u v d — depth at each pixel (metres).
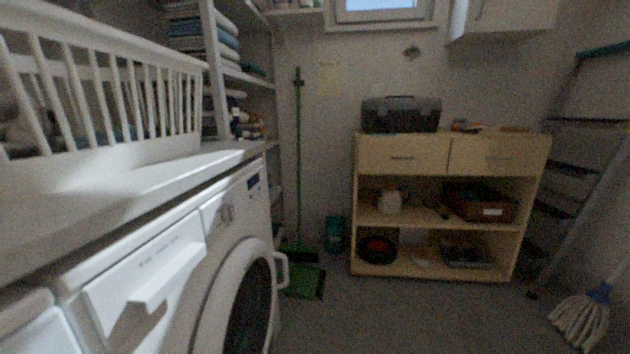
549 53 1.263
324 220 1.721
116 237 0.291
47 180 0.294
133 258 0.294
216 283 0.479
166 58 0.469
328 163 1.581
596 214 1.134
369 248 1.426
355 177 1.157
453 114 1.407
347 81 1.408
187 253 0.378
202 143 0.752
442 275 1.289
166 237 0.350
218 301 0.456
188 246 0.398
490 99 1.361
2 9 0.236
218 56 0.756
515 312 1.125
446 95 1.378
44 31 0.272
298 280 1.356
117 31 0.348
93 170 0.350
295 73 1.423
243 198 0.627
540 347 0.960
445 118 1.418
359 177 1.582
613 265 1.061
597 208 1.130
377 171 1.117
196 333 0.447
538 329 1.037
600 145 1.120
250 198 0.670
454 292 1.253
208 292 0.486
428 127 1.173
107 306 0.262
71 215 0.232
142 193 0.298
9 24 0.243
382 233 1.698
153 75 0.652
